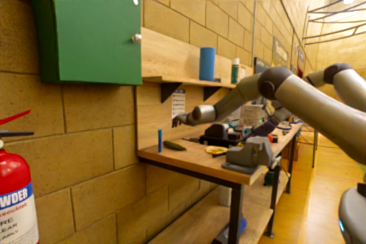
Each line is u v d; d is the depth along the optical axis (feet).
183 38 4.471
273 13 10.487
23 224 1.883
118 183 3.481
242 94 2.074
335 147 15.498
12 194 1.775
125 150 3.515
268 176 6.654
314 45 36.206
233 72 5.982
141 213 4.042
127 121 3.474
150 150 3.636
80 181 2.912
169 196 4.761
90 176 3.034
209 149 3.681
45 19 2.069
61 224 2.741
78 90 2.732
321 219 6.343
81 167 2.899
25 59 2.194
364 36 40.942
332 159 12.482
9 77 2.104
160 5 3.774
